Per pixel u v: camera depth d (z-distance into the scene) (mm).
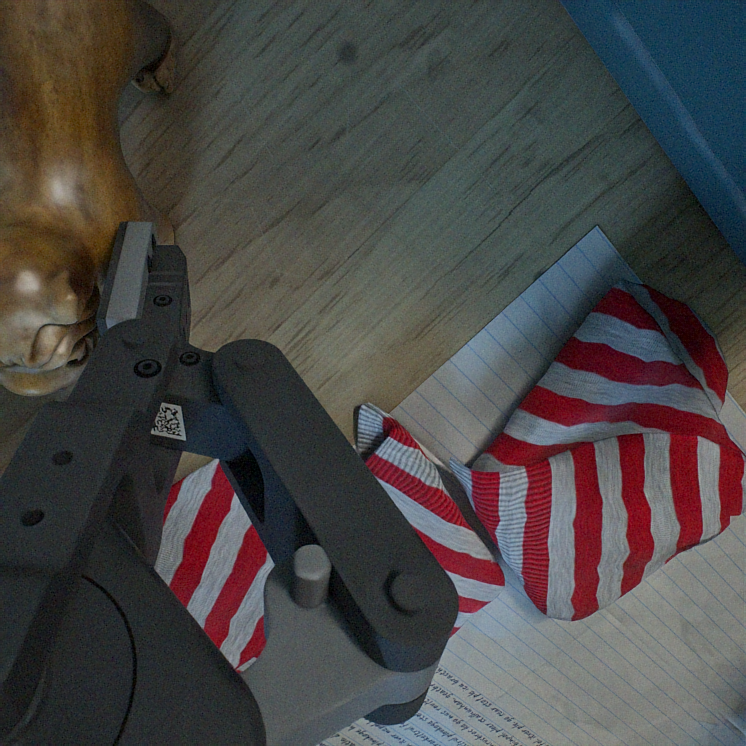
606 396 204
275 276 192
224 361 106
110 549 80
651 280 207
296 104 175
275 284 193
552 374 206
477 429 221
